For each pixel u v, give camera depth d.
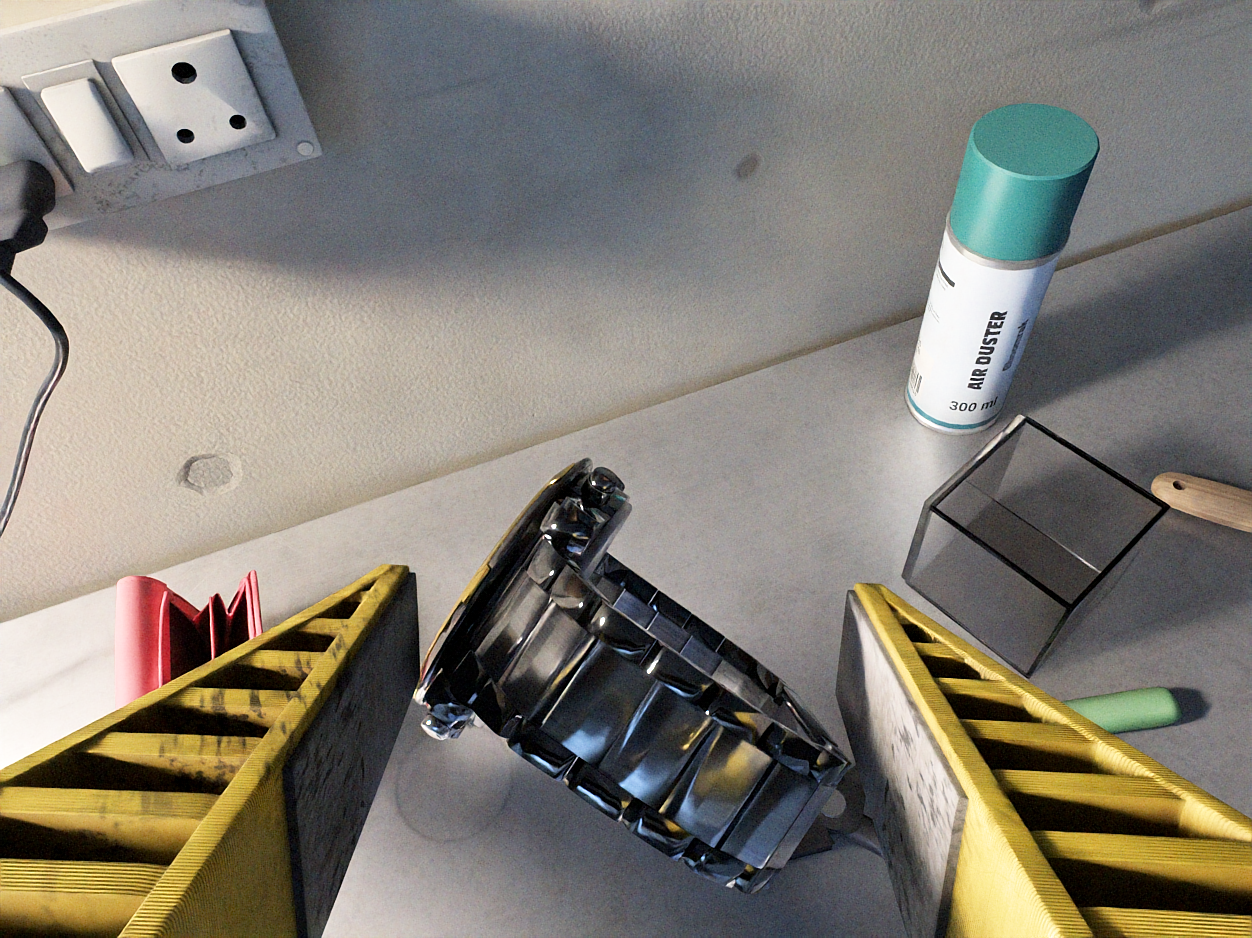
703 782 0.115
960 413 0.558
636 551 0.547
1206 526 0.526
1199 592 0.504
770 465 0.574
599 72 0.436
